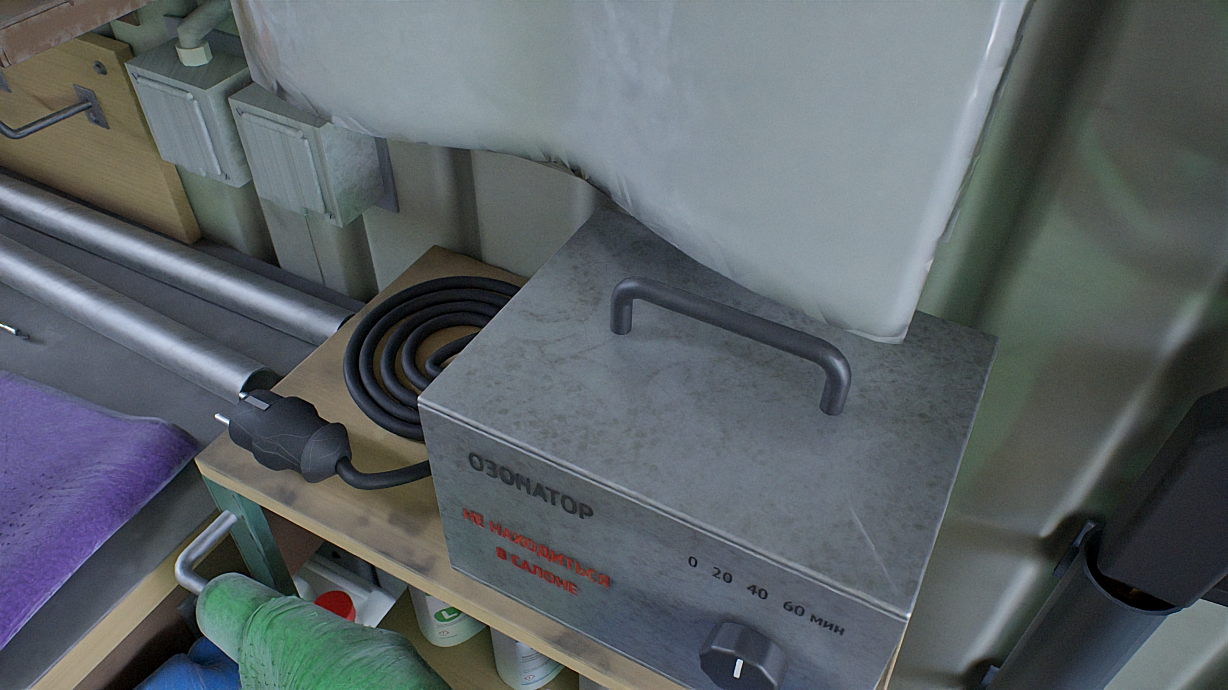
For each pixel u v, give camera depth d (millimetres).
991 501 573
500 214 626
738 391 380
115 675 622
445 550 483
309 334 714
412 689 463
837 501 340
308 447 486
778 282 371
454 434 377
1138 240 424
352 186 630
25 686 526
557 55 404
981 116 298
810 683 365
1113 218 423
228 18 633
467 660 775
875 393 381
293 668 473
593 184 435
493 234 643
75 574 580
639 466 350
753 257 372
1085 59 394
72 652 551
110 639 576
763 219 359
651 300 379
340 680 466
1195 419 410
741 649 347
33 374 706
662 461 352
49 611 561
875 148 316
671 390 379
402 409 543
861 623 322
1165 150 394
